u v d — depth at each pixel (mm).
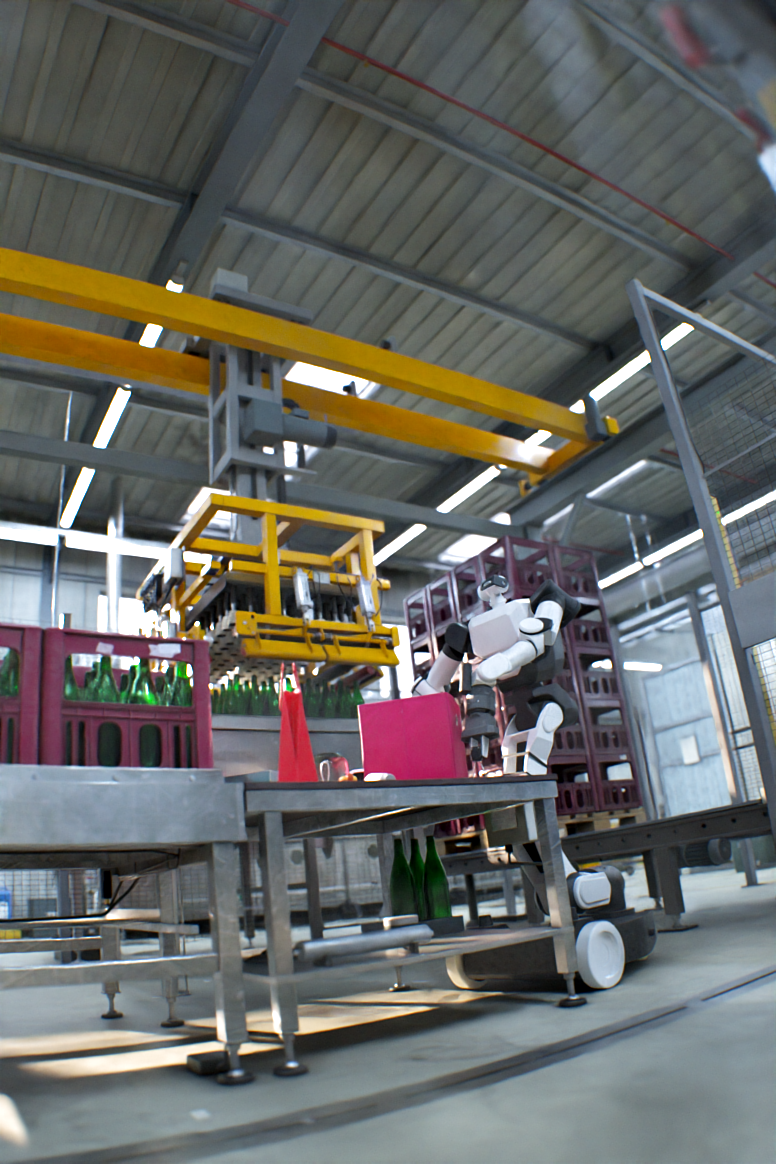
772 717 139
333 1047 72
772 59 416
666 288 7422
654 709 120
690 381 163
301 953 1707
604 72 5093
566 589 5004
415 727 2277
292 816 2388
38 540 7065
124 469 5341
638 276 7187
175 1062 1684
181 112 5072
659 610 6212
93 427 88
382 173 5862
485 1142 993
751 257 230
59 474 9456
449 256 6816
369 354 5488
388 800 1876
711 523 3111
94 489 9910
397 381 5589
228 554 4512
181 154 5454
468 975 2439
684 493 11841
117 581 9132
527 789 2115
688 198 6300
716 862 4074
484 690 2297
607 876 2663
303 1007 2440
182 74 4817
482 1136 1020
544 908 2548
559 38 212
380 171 5841
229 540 11791
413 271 6905
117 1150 1048
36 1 4142
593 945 2134
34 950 2340
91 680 77
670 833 3397
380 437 9577
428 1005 2257
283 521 92
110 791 1537
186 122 5193
